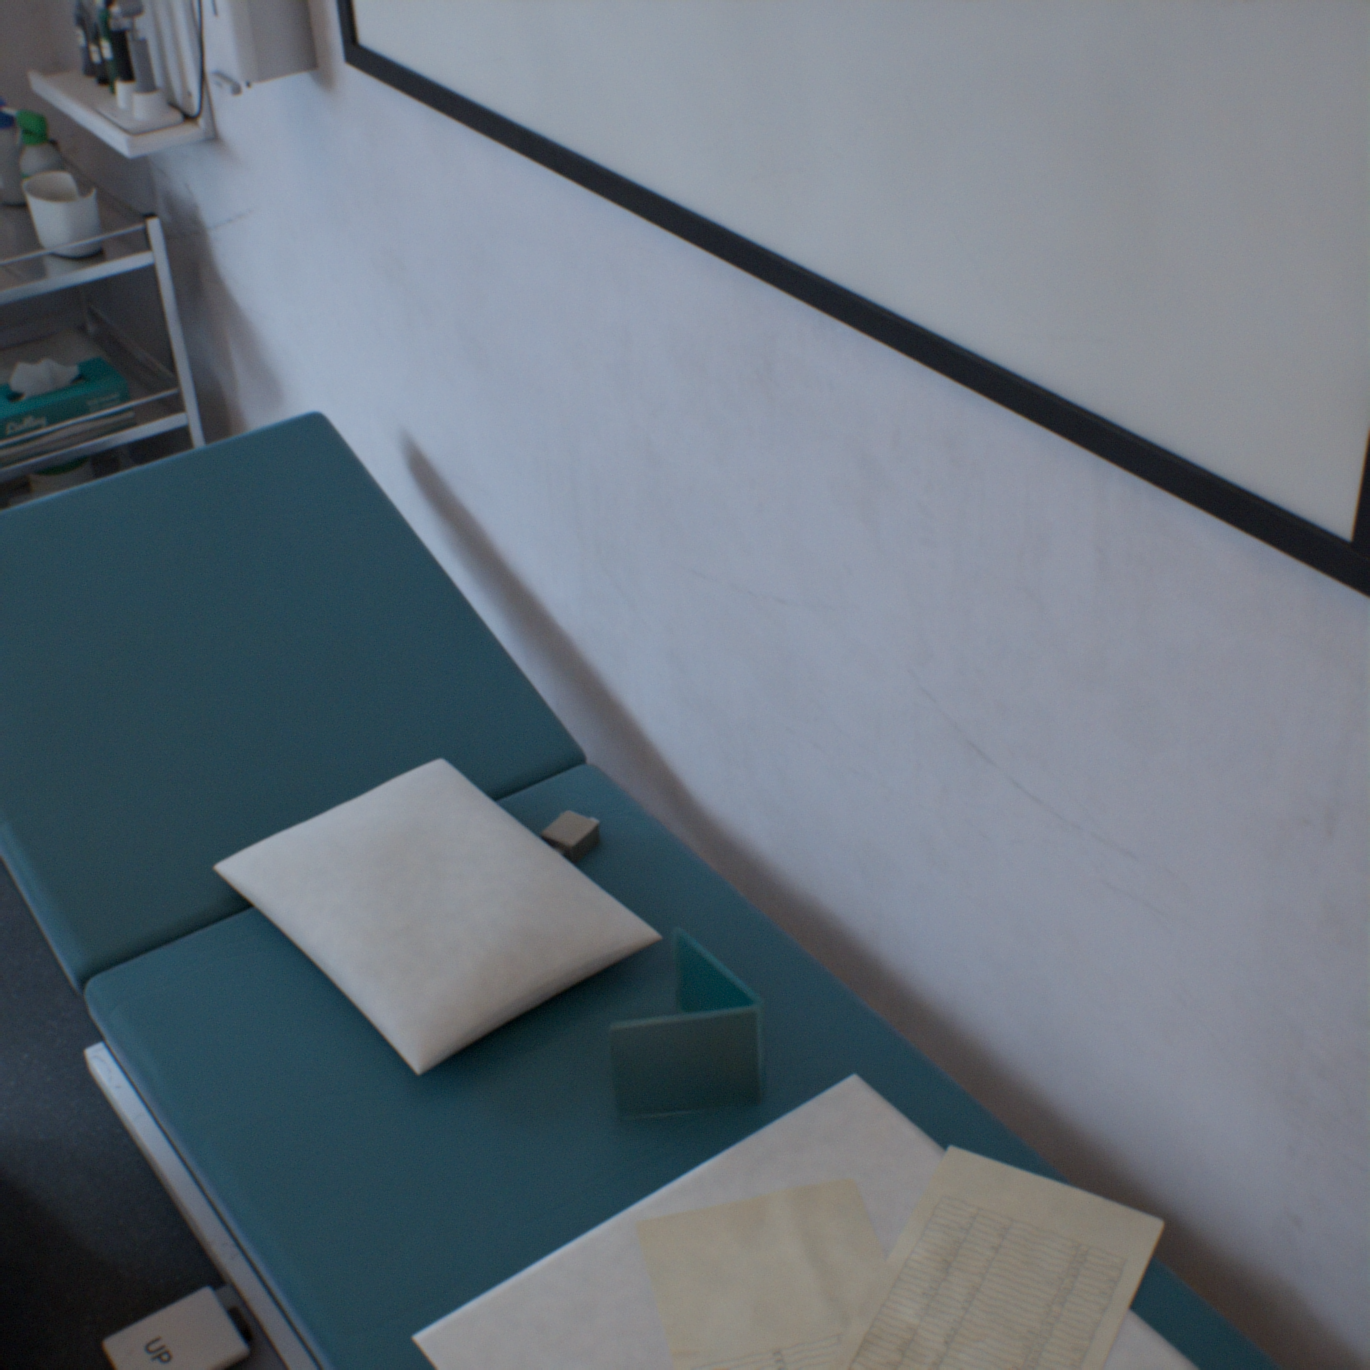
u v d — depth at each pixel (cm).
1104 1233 183.3
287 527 263.0
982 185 159.6
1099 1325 175.1
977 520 178.7
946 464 179.5
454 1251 184.8
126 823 230.5
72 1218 261.4
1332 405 138.1
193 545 258.8
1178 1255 194.7
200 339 338.6
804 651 211.7
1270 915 165.3
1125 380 154.1
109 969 219.4
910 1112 196.3
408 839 220.0
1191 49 137.0
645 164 199.8
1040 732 182.4
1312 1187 173.7
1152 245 146.7
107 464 387.8
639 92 195.9
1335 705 150.5
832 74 170.2
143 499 262.7
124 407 326.4
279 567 258.4
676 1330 176.5
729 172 188.1
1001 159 156.7
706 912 221.4
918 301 171.7
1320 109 130.0
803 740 218.7
